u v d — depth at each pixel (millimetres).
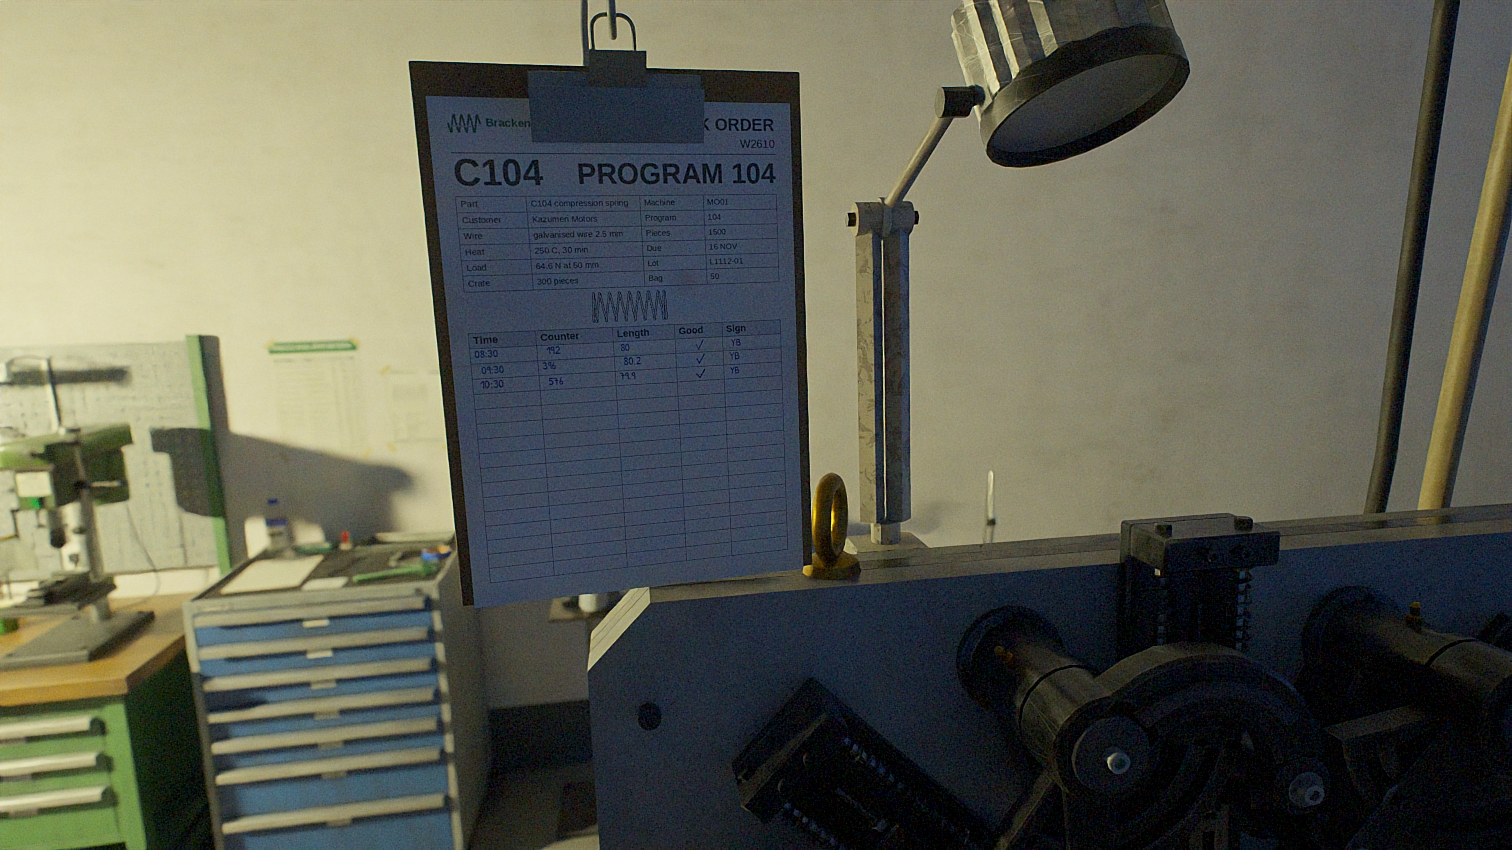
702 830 611
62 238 2896
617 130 497
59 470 2523
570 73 488
